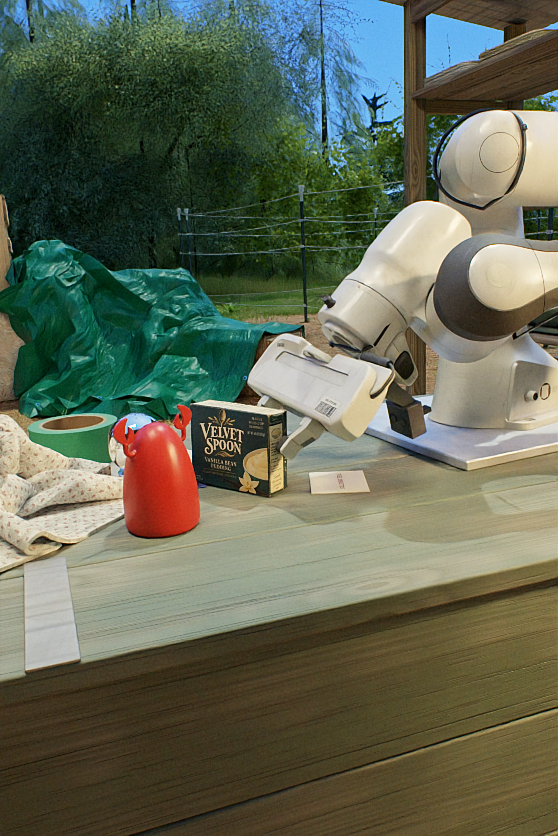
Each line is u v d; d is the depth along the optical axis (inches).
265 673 20.39
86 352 169.93
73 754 18.92
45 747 18.61
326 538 24.82
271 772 21.15
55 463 30.18
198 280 557.77
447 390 37.59
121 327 179.41
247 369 157.84
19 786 18.59
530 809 25.16
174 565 23.24
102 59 496.11
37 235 617.89
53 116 577.54
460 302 26.08
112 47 514.87
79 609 20.61
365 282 29.38
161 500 25.14
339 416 26.75
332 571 22.26
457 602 22.19
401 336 30.04
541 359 37.30
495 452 32.32
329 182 627.38
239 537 25.45
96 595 21.42
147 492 25.10
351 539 24.63
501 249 25.95
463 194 33.72
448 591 21.34
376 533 25.04
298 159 627.36
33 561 24.08
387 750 22.46
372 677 21.69
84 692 18.66
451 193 36.03
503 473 30.84
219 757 20.45
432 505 27.47
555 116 33.39
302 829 21.97
